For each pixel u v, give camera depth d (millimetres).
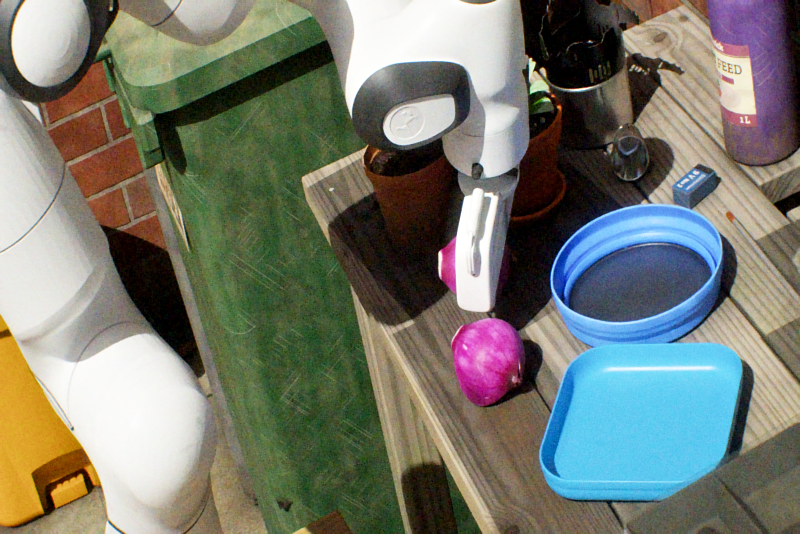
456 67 1625
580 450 1636
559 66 1978
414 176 1901
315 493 2515
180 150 2258
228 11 1503
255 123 2268
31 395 3209
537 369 1751
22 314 1496
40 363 1579
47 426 3241
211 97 2232
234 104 2247
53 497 3323
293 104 2277
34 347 1557
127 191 3564
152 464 1504
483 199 1728
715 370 1668
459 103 1638
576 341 1769
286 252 2354
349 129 2320
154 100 2198
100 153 3516
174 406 1509
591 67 1988
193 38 1516
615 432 1643
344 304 2416
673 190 1901
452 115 1644
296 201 2331
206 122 2242
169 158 2292
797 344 1674
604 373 1710
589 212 1937
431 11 1615
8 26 1348
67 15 1364
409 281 1925
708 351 1667
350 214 2061
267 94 2259
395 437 2234
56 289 1487
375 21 1645
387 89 1614
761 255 1765
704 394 1650
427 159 1948
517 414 1705
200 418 1524
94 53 1400
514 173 1766
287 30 2216
